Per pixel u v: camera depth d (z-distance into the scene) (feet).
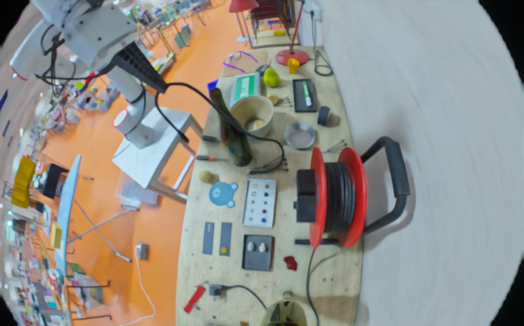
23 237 6.839
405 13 0.398
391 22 0.570
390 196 0.987
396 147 0.639
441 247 0.401
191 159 5.299
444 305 0.227
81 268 5.066
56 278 1.716
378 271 0.974
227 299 1.429
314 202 1.099
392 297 0.673
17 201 2.175
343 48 1.625
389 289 0.744
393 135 0.933
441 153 0.469
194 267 1.624
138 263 4.738
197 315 1.390
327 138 1.882
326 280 1.326
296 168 1.825
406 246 0.701
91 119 10.651
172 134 2.659
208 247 1.679
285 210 1.681
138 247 4.764
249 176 1.904
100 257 5.133
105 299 4.272
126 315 3.912
